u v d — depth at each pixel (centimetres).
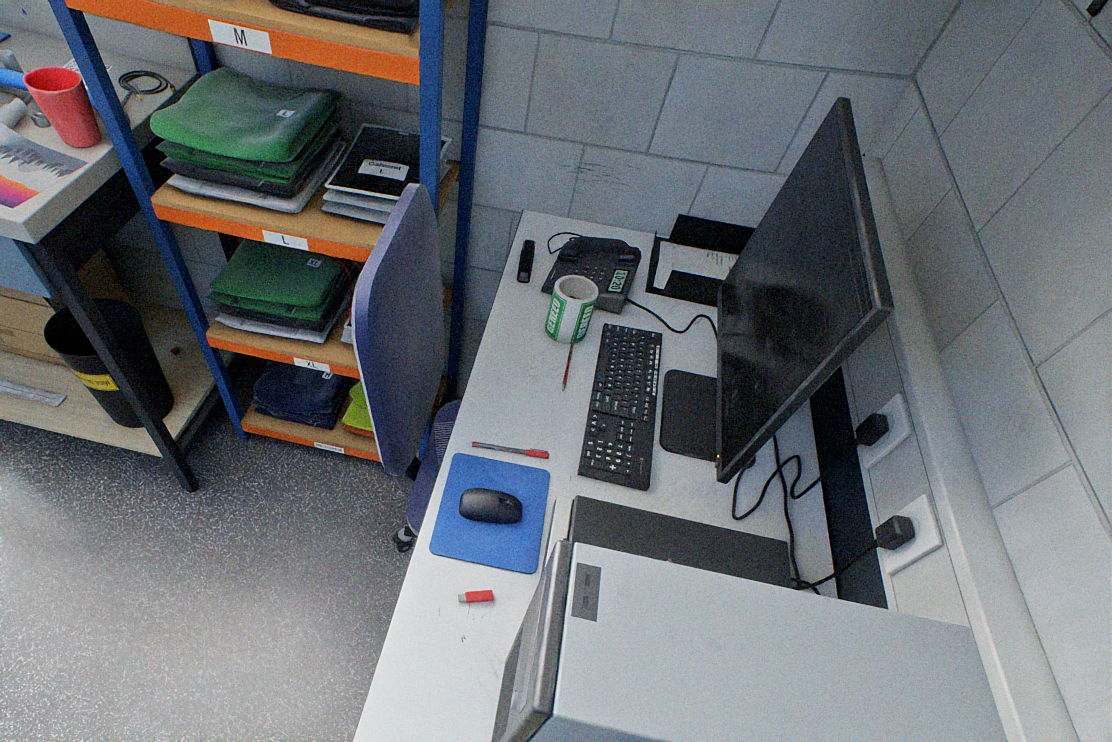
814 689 44.9
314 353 155.2
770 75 117.5
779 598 49.1
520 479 99.8
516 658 63.7
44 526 174.2
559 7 116.1
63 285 118.7
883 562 78.5
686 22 113.8
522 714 47.7
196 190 125.3
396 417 100.7
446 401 212.1
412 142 129.9
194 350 193.3
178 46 137.0
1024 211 78.1
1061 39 80.9
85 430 172.1
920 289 93.8
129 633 157.8
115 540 173.1
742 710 43.7
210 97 125.6
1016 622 61.9
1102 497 58.9
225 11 94.4
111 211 130.5
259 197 125.1
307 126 123.7
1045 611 61.3
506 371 114.9
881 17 108.5
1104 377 61.9
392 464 109.3
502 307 125.8
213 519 179.1
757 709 43.8
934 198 96.9
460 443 104.0
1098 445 60.6
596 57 120.9
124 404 164.0
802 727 43.3
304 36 94.2
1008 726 56.8
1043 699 57.5
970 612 63.6
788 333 78.5
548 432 106.7
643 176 136.8
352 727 147.9
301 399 184.5
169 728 145.1
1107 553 57.2
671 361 119.5
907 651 47.2
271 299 147.5
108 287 181.8
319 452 195.9
